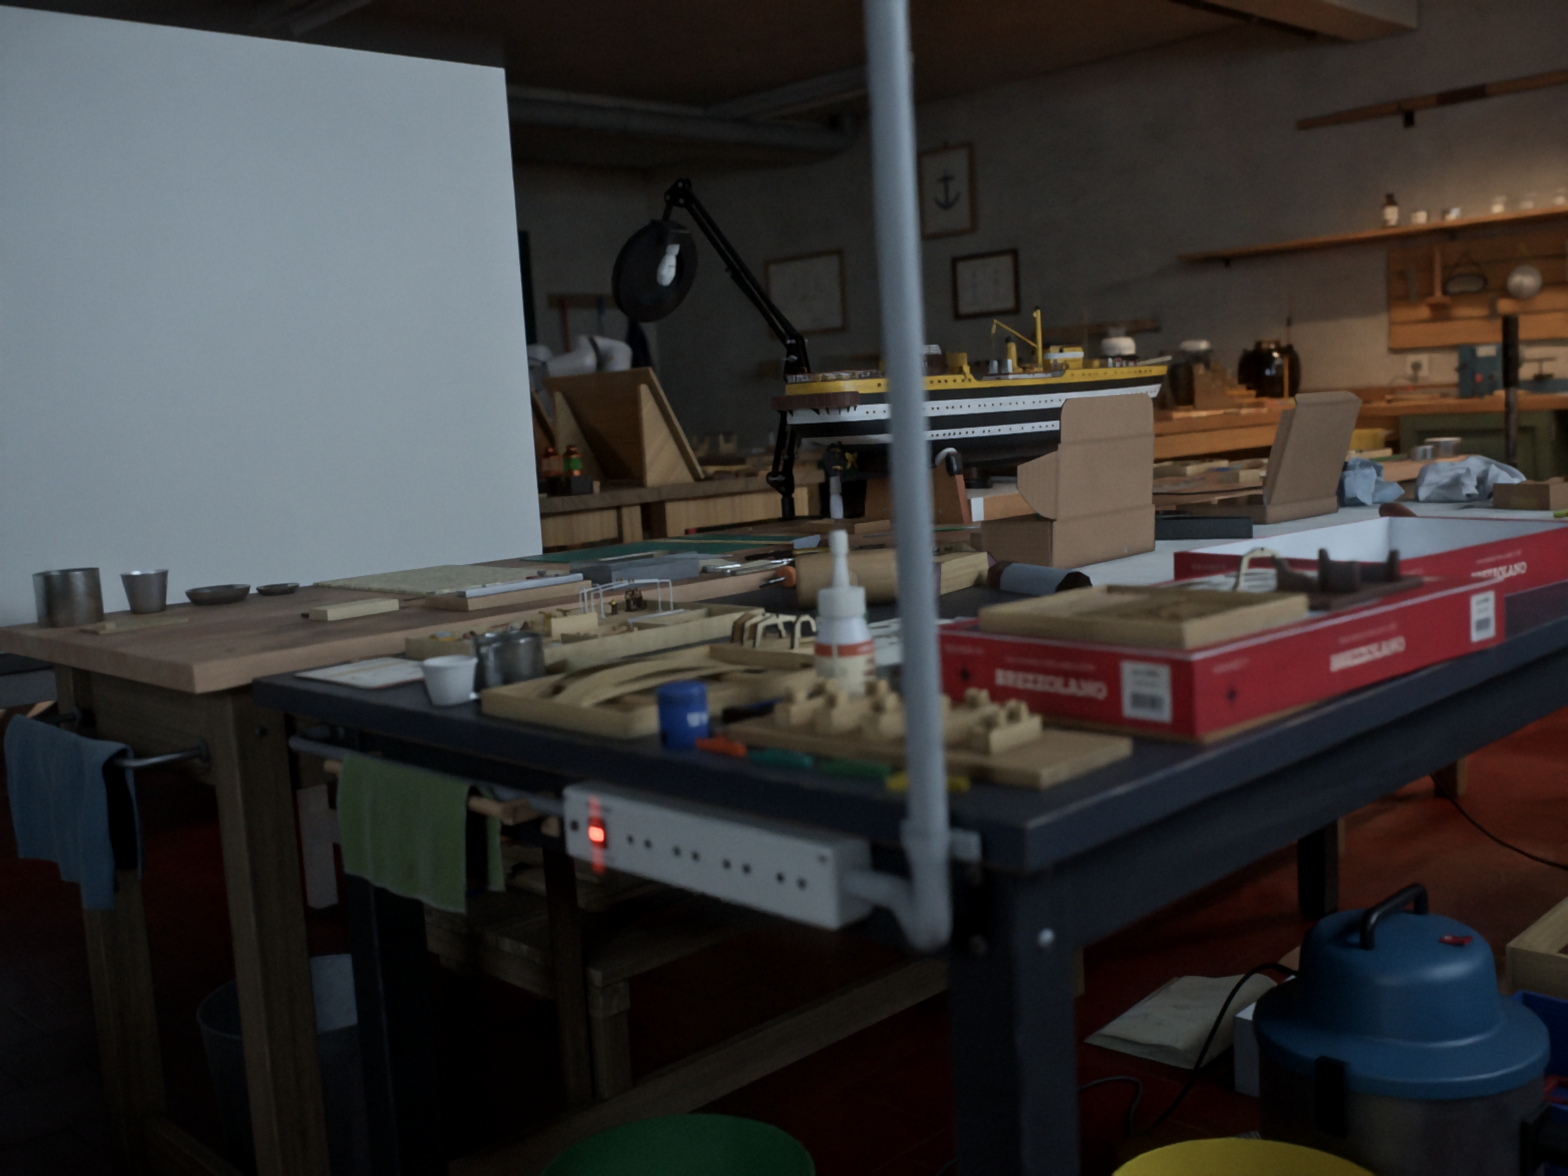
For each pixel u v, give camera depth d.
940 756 0.802
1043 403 2.586
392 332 2.284
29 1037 2.581
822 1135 2.067
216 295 2.095
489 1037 2.466
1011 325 7.133
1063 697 1.020
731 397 8.570
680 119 6.781
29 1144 2.180
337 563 2.237
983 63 6.579
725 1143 1.489
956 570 1.751
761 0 5.342
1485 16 5.470
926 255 7.444
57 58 1.939
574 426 4.195
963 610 1.593
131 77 2.004
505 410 2.428
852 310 7.836
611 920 1.965
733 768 0.954
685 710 1.019
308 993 1.520
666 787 1.002
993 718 0.916
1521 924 2.680
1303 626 1.021
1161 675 0.956
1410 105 5.653
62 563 1.969
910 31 5.926
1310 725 1.003
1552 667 1.460
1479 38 5.494
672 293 2.969
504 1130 2.138
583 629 1.526
